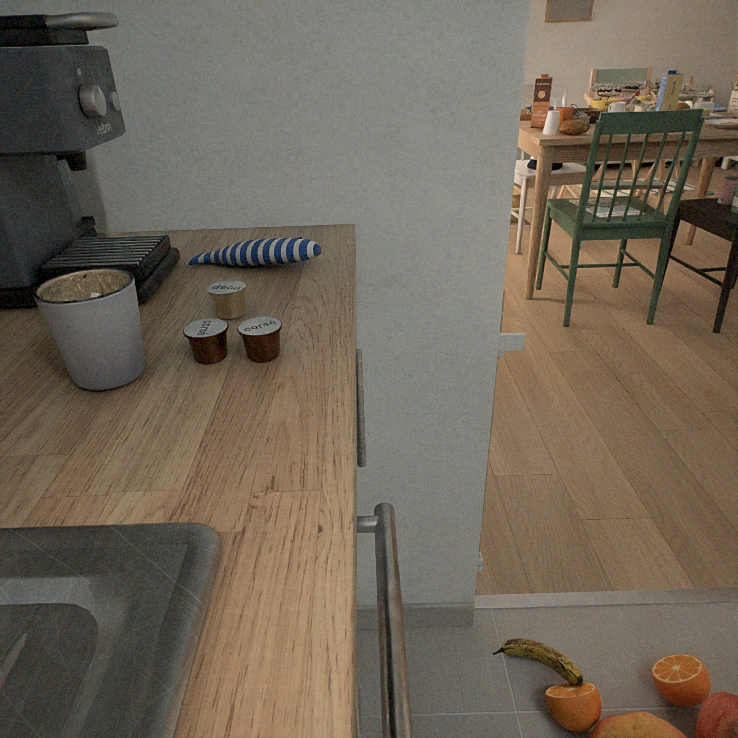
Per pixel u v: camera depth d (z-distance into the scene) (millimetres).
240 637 258
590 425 1913
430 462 1060
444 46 727
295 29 716
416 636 1260
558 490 1647
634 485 1655
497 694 1144
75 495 344
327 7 705
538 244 2699
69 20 490
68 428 406
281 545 305
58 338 420
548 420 1945
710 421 1911
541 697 1136
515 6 707
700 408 1978
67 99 502
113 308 416
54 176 634
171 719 226
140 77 740
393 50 728
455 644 1241
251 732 223
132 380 455
